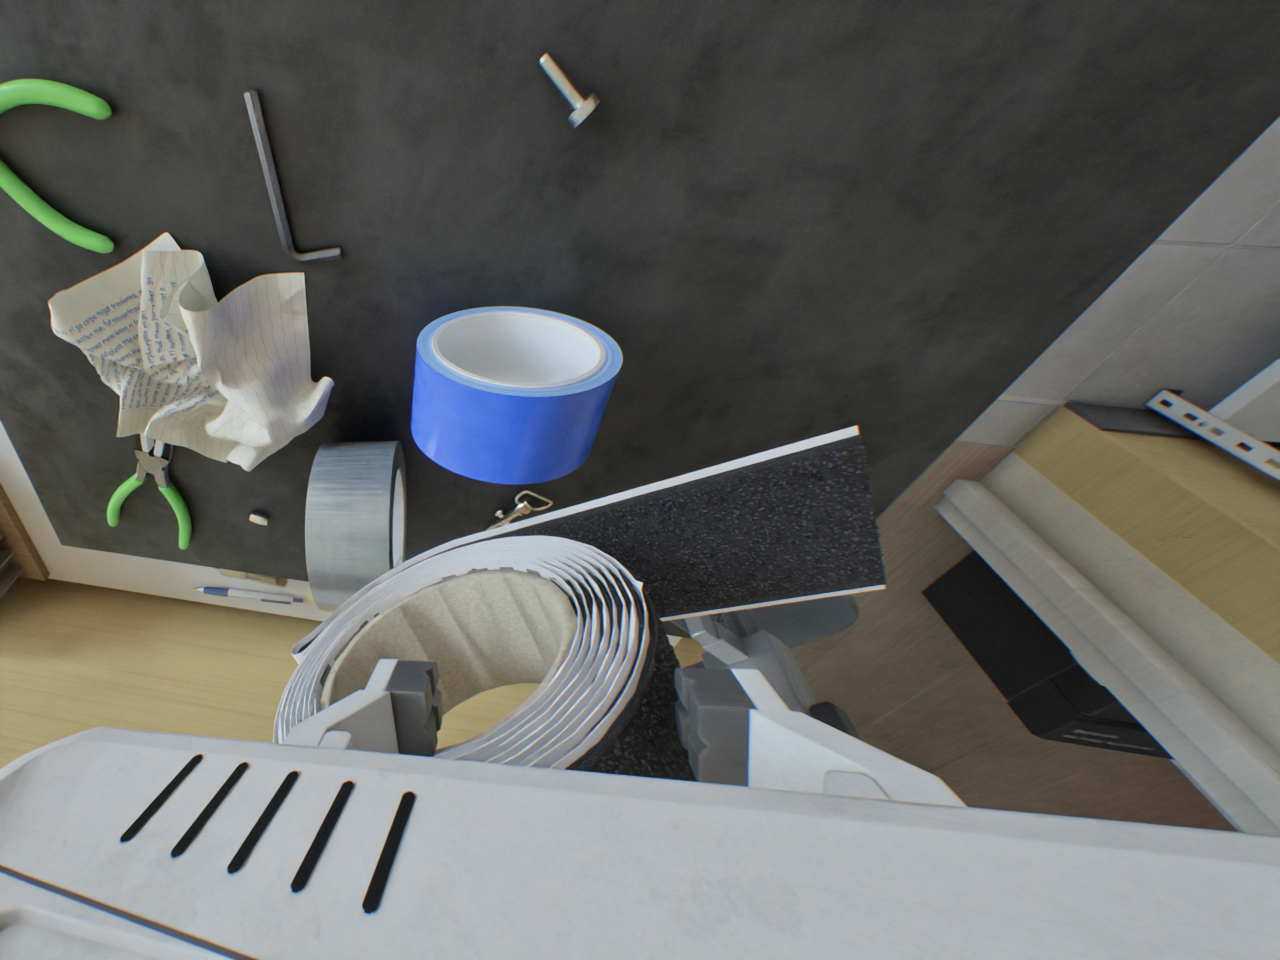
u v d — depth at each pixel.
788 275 0.261
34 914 0.071
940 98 0.211
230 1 0.228
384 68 0.234
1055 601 1.066
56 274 0.328
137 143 0.271
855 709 1.944
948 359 0.273
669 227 0.256
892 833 0.062
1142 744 1.165
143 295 0.307
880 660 1.750
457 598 0.197
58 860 0.078
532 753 0.113
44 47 0.251
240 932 0.063
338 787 0.083
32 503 0.622
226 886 0.069
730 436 0.322
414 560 0.222
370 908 0.063
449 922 0.060
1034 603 1.110
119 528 0.486
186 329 0.296
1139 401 1.105
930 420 0.295
